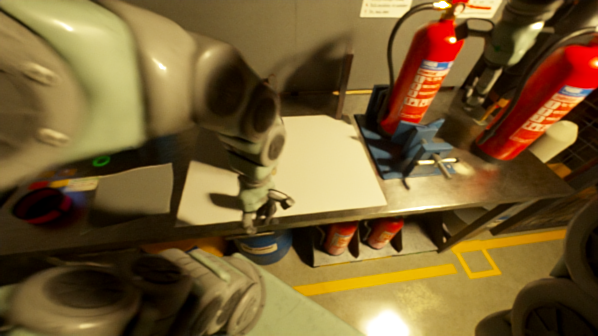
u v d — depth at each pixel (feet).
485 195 2.610
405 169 2.769
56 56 0.318
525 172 2.877
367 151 3.003
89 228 2.145
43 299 0.565
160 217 2.255
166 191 2.453
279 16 2.882
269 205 1.642
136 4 2.589
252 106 0.781
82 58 0.349
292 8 2.834
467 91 1.432
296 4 2.807
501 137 2.709
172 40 0.483
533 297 0.549
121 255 4.630
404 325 4.054
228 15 2.797
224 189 2.499
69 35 0.327
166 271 0.909
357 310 4.174
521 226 5.254
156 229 2.171
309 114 3.485
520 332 0.566
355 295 4.335
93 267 0.753
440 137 3.259
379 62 3.567
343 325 1.698
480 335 0.720
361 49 3.364
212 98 0.598
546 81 2.207
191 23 2.808
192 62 0.527
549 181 2.794
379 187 2.610
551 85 2.182
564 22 2.921
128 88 0.413
